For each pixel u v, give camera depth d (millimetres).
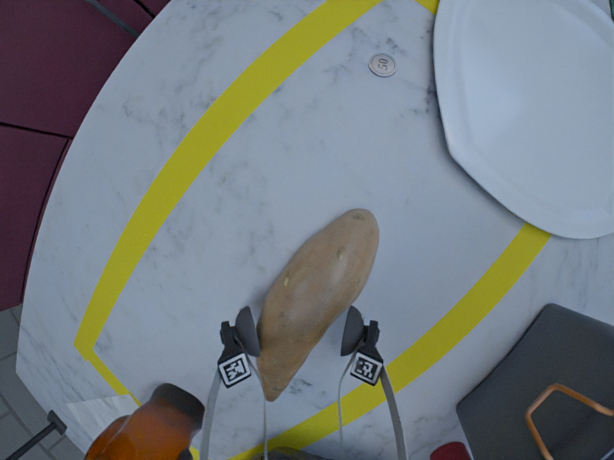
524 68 156
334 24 177
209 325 223
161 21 190
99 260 232
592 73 142
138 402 258
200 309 222
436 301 198
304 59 184
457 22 153
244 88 193
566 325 146
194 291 220
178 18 188
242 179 203
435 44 157
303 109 190
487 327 196
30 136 236
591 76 143
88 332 252
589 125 152
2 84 157
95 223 227
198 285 219
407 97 180
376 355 136
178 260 218
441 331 201
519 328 192
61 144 301
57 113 257
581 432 82
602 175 156
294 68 186
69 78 237
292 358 168
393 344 207
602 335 109
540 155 165
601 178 157
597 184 158
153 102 202
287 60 186
